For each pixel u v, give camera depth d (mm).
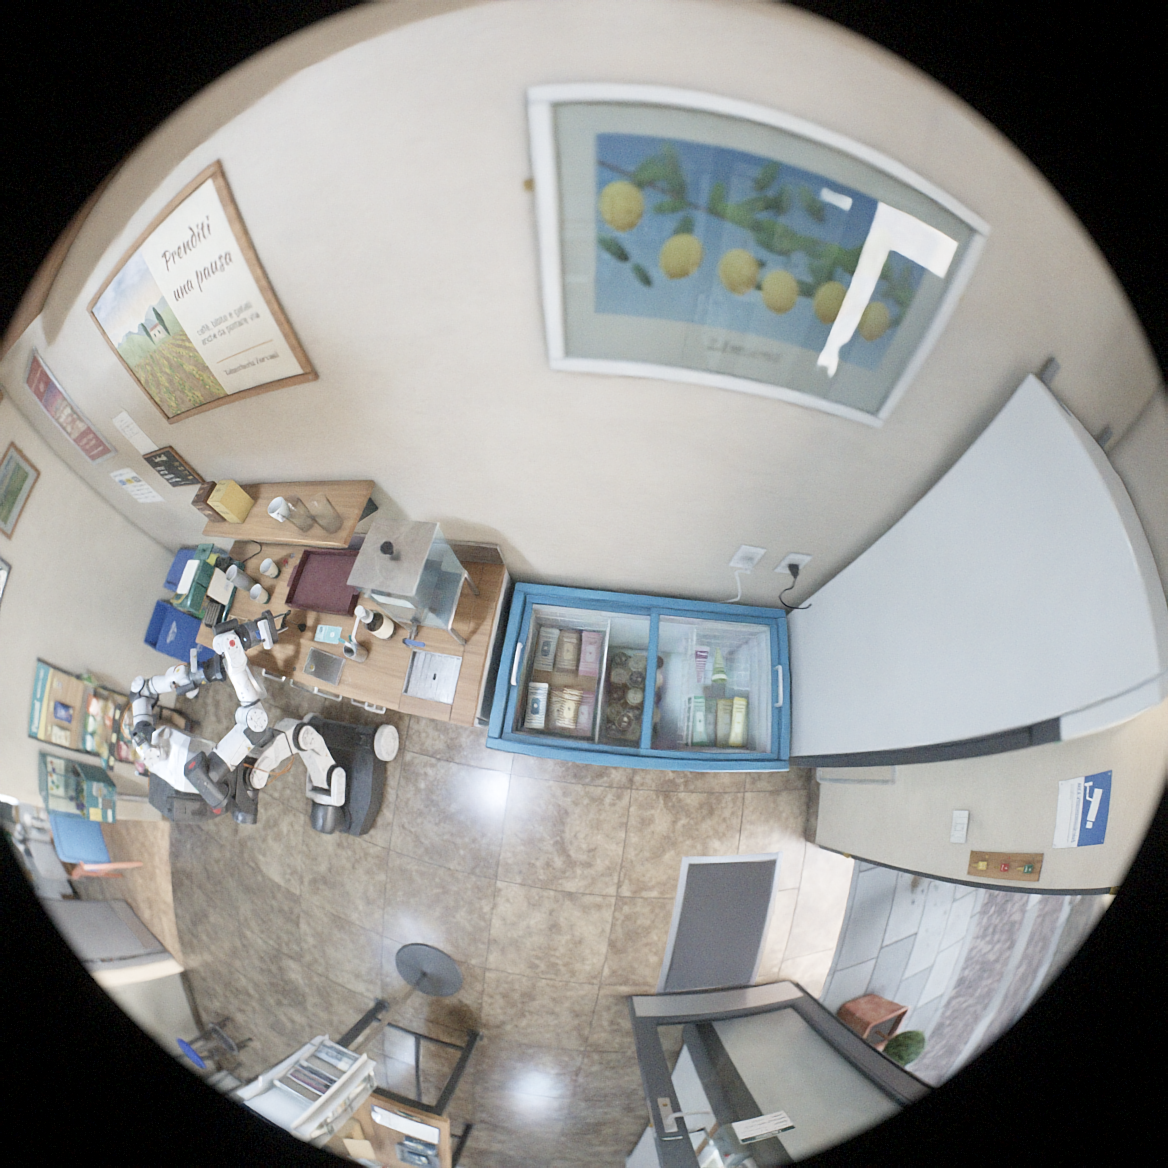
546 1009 1162
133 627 1437
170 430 680
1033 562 302
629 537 1053
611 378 587
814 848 1518
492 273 420
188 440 736
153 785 568
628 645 1708
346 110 132
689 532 987
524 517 1026
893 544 721
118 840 1142
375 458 839
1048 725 223
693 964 1271
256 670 2031
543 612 1435
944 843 666
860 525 813
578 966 1309
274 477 929
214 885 1276
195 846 1389
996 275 167
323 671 1122
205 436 729
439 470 870
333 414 696
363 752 1674
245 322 427
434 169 257
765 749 1110
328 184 240
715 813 1673
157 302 291
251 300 387
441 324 504
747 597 1306
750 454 692
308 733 1339
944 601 533
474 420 711
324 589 1257
